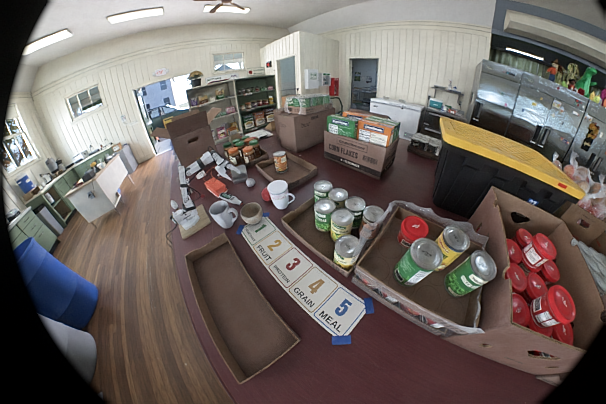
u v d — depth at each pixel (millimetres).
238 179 831
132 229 1033
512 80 1159
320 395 115
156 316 450
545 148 1016
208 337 193
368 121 803
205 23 2590
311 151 1134
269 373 152
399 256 334
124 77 1617
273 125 1567
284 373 157
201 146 893
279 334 242
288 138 1090
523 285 111
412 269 229
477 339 109
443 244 252
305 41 3254
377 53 3506
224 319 248
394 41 3029
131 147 2350
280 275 396
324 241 509
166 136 699
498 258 187
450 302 201
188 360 302
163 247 994
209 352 159
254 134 1504
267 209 642
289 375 154
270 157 1062
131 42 1357
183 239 444
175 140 729
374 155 775
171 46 2249
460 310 177
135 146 2446
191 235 475
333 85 4442
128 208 1297
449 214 568
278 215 615
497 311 104
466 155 415
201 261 388
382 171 801
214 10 1742
